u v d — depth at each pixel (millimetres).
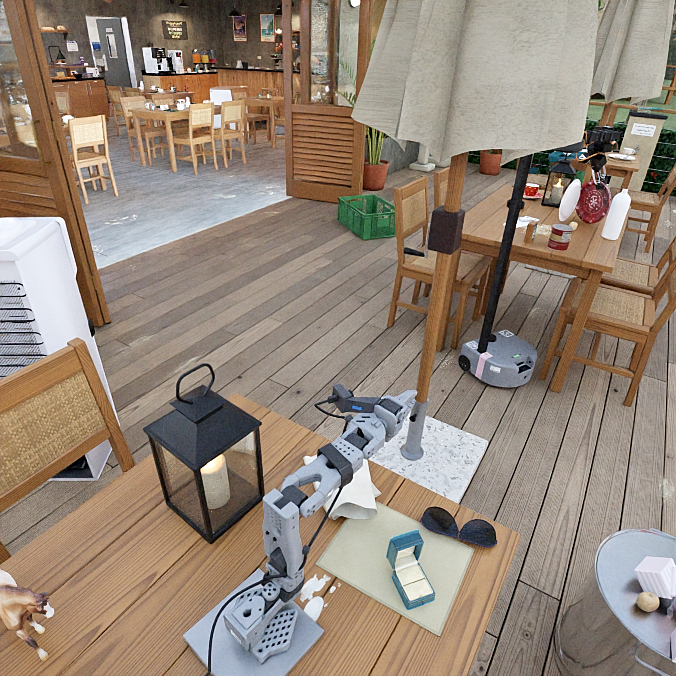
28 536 1659
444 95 1144
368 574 807
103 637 706
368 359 2682
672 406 2391
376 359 2684
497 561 836
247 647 652
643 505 1853
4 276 1406
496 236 2302
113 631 714
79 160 4874
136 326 2915
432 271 2647
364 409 768
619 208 2225
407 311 3178
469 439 2064
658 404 2403
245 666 668
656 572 1084
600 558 1213
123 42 10745
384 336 2898
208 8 12185
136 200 5197
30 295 1429
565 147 1812
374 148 5679
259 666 669
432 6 1006
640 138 5843
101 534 858
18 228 1459
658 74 3055
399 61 1256
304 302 3245
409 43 1223
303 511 622
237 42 12690
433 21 1028
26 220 1559
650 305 2375
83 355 1197
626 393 2476
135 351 2683
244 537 865
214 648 687
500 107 1065
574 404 2388
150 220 4627
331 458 683
